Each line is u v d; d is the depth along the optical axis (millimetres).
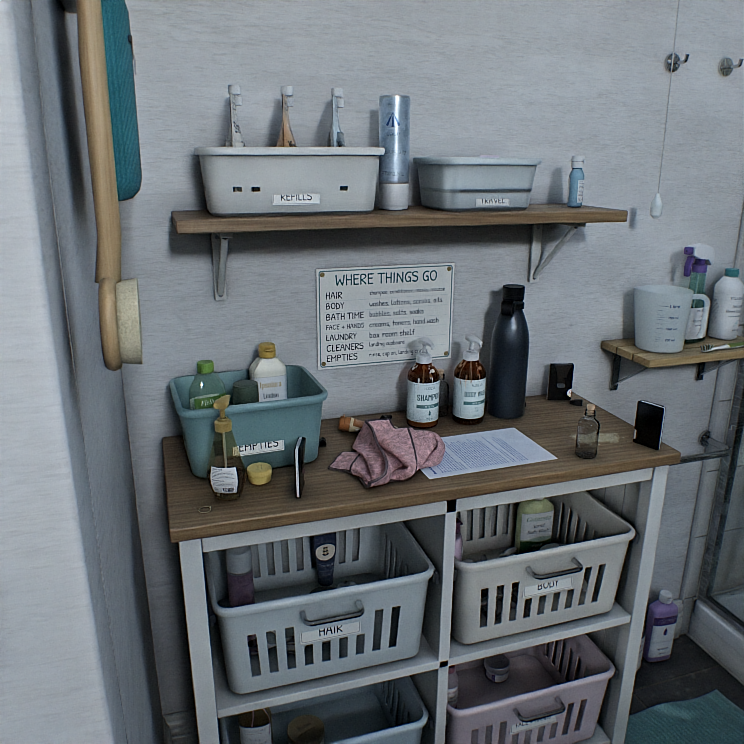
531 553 1279
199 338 1330
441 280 1449
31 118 477
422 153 1360
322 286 1373
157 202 1236
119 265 575
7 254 470
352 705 1607
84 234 801
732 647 1848
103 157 543
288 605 1142
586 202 1505
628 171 1515
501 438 1360
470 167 1209
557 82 1404
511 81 1373
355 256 1379
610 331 1624
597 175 1494
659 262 1611
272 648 1304
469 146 1386
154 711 1267
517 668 1725
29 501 524
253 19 1196
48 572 545
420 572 1281
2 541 526
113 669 672
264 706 1193
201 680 1134
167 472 1208
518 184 1256
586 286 1567
